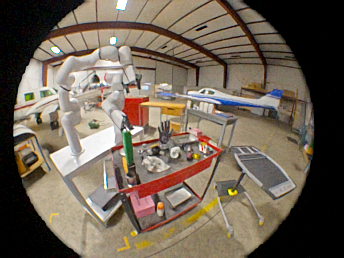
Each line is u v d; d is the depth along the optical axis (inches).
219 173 65.98
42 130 117.95
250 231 25.45
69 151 26.51
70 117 22.48
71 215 30.03
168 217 34.89
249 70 401.47
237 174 63.07
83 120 173.52
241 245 21.01
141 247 25.26
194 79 772.69
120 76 28.95
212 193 50.94
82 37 228.11
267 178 24.24
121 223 34.02
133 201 35.27
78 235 22.77
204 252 22.53
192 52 467.92
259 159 34.71
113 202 38.56
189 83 830.58
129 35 321.55
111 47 17.45
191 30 271.46
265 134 137.96
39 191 32.72
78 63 17.32
